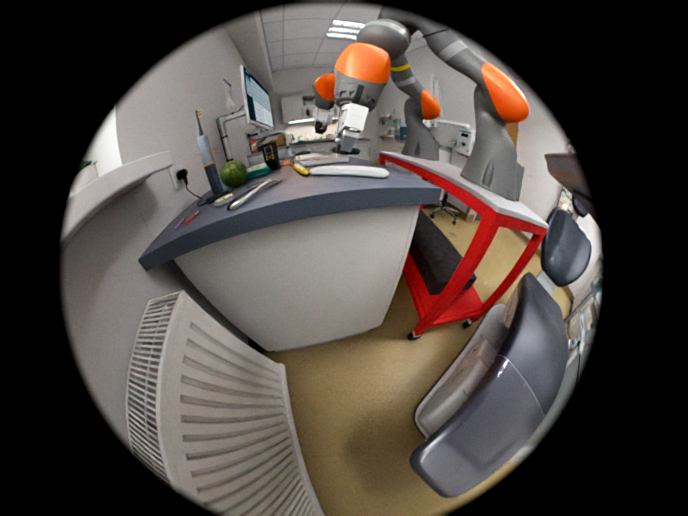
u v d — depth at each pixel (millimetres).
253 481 90
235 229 235
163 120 148
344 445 405
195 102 256
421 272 763
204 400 156
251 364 370
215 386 202
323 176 331
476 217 1610
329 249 353
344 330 692
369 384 613
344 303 524
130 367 82
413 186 256
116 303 108
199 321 228
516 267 358
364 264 413
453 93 715
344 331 700
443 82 688
